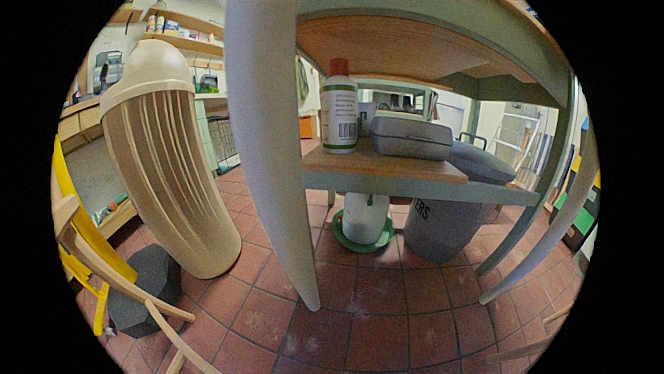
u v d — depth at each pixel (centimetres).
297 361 17.1
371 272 39.3
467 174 23.2
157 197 17.3
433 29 8.7
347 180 20.9
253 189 9.4
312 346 20.7
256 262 42.6
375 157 22.3
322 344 21.2
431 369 10.0
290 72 6.8
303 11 9.4
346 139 22.4
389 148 21.8
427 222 36.7
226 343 17.3
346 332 23.8
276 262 43.3
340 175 20.7
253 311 27.4
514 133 69.6
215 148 148.8
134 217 51.5
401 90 101.2
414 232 43.0
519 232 15.6
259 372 12.9
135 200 14.0
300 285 18.0
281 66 6.0
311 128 239.8
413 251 44.1
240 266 40.3
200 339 15.4
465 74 28.9
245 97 6.1
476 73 24.2
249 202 76.2
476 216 22.2
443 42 10.6
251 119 6.8
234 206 72.3
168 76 12.5
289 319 26.8
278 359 17.0
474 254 35.5
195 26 51.2
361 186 20.9
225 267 35.2
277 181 9.1
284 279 37.8
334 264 43.2
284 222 11.0
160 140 15.7
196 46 67.0
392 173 18.5
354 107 20.4
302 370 15.0
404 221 59.0
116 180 36.6
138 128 10.8
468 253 37.0
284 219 10.8
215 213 33.0
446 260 35.7
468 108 126.4
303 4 8.8
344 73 18.2
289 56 6.2
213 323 21.1
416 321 23.0
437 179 17.2
